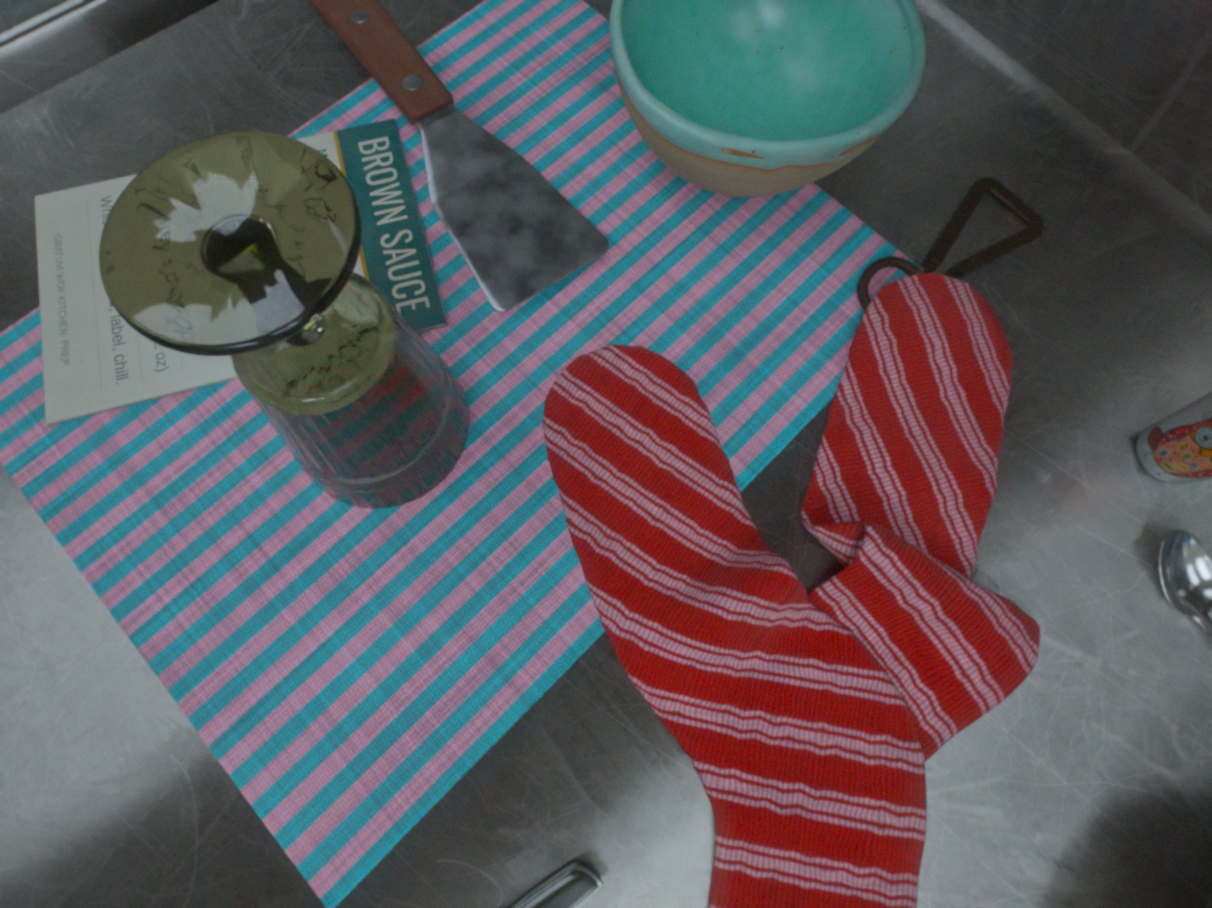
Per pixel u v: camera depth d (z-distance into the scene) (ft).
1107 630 0.961
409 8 1.313
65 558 0.976
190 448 1.024
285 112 1.231
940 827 0.880
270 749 0.896
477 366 1.072
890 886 0.849
